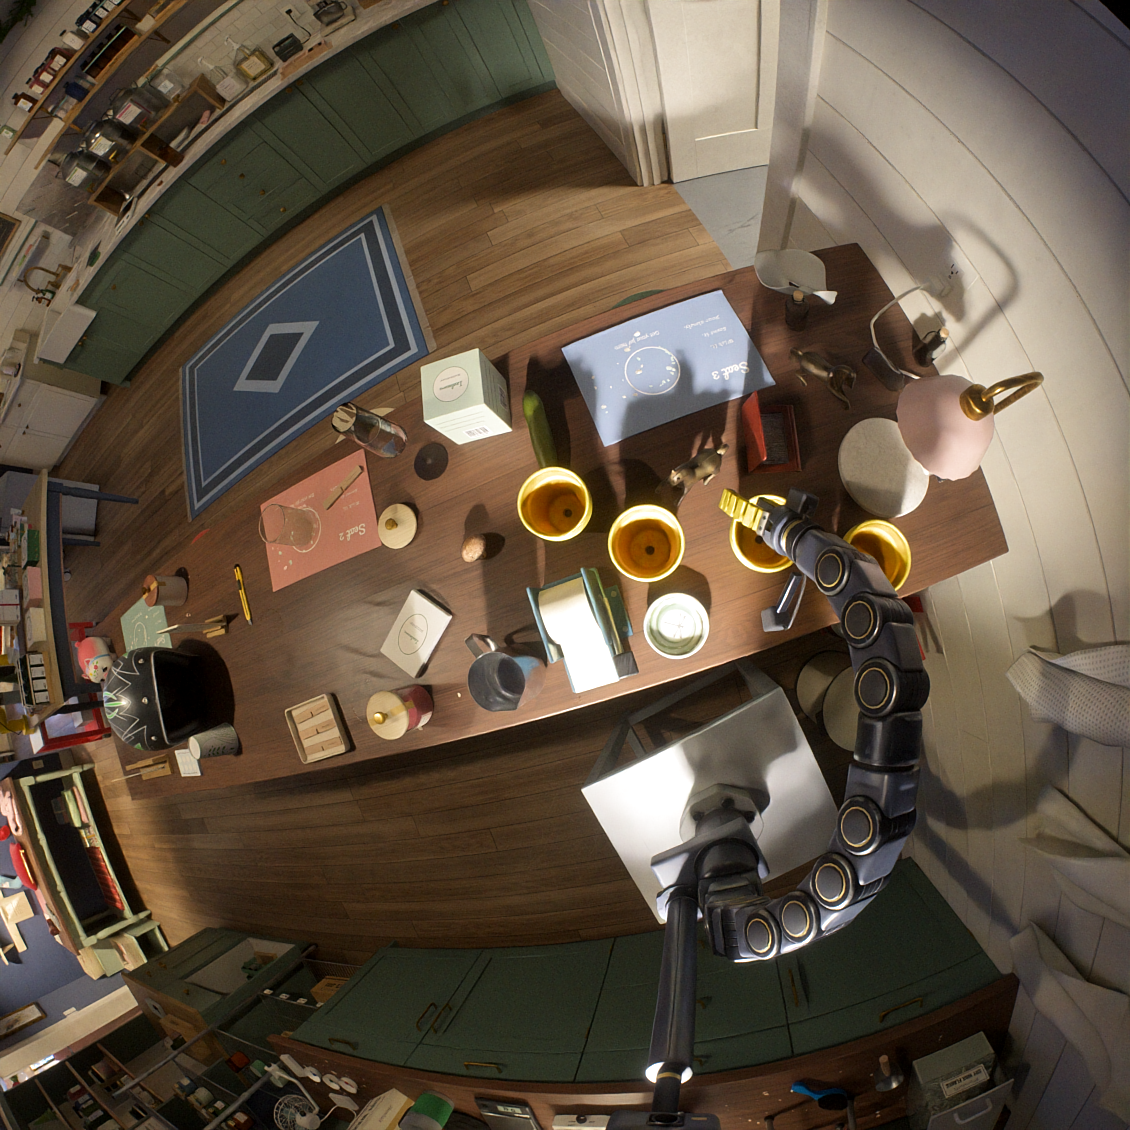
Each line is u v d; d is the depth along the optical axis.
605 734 1.666
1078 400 0.298
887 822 0.278
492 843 1.791
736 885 0.575
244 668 0.963
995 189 0.247
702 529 0.699
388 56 1.207
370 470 0.859
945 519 0.584
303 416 2.041
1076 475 0.347
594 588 0.668
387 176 1.955
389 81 1.359
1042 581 0.476
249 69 1.094
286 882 2.142
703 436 0.695
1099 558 0.339
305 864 2.089
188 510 2.310
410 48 1.192
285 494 0.919
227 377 2.233
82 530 2.606
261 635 0.944
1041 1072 0.284
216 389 2.261
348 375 1.967
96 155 1.122
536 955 1.570
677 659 0.711
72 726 2.977
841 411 0.630
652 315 0.707
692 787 0.889
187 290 2.147
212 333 2.314
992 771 0.702
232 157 1.429
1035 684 0.458
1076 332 0.254
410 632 0.819
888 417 0.607
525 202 1.728
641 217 1.588
